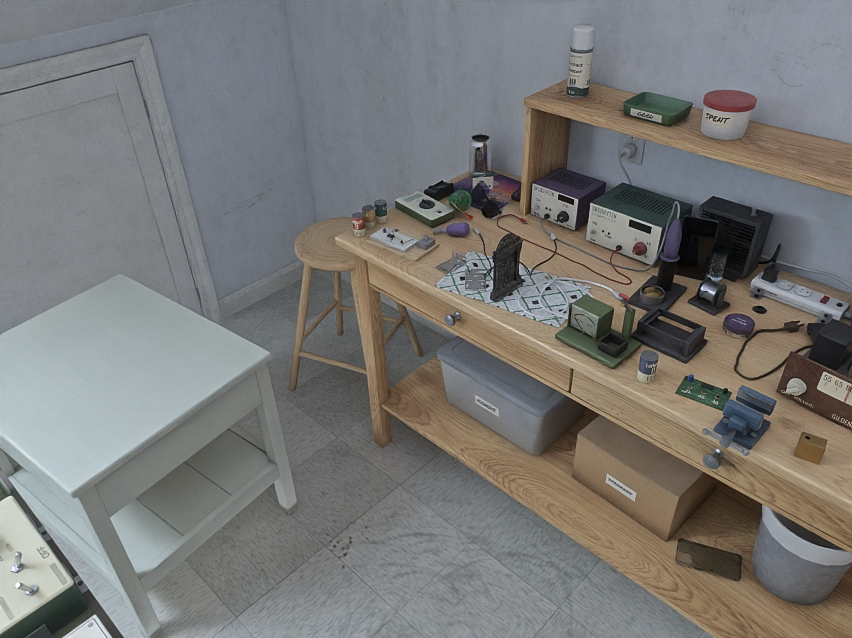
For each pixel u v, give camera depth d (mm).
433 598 1920
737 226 1638
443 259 1794
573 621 1854
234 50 2536
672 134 1550
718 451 1349
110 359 1807
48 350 1846
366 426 2446
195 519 1882
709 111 1501
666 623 1843
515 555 2017
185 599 1944
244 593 1952
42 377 1760
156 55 2343
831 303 1538
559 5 1821
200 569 2018
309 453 2355
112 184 2423
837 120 1490
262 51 2618
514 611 1882
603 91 1779
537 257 1786
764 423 1284
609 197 1787
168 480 1993
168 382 1728
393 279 1865
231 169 2726
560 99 1746
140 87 2350
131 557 1796
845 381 1246
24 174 2209
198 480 1989
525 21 1914
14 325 2379
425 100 2319
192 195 2650
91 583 1996
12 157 2166
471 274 1717
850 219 1561
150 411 1648
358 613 1892
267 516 2156
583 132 1943
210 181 2681
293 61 2730
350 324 2919
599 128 1902
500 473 2001
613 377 1416
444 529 2096
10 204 2216
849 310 1566
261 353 1805
